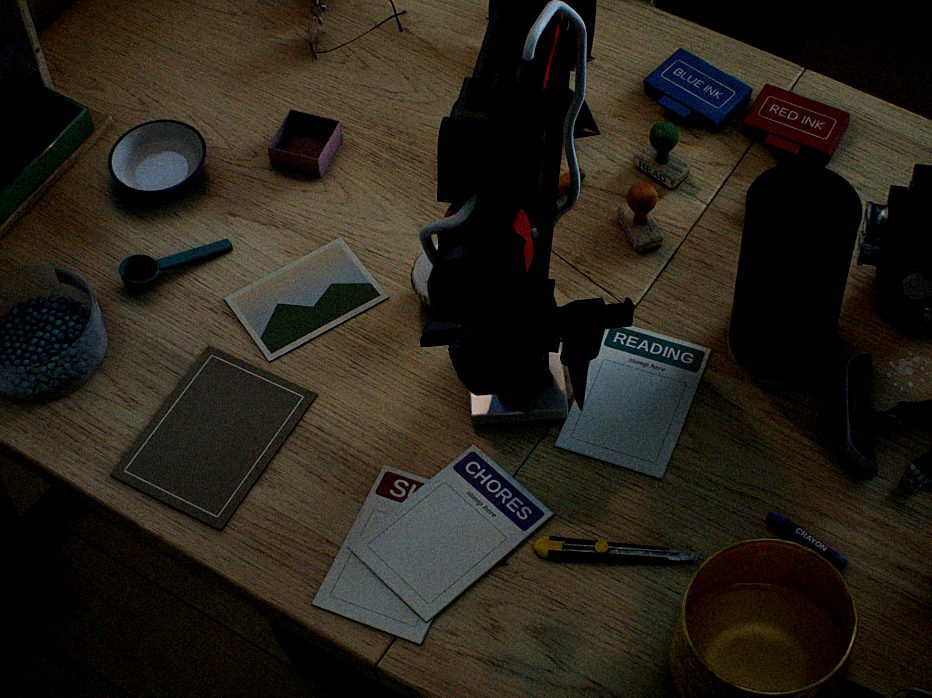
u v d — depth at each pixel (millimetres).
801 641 1397
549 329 1279
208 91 1822
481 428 1547
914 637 1400
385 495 1505
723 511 1483
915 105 2788
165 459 1537
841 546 1456
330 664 1730
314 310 1633
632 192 1624
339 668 1726
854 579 1436
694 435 1532
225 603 2288
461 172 1199
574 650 1409
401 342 1609
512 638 1419
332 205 1716
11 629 2275
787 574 1382
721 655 1398
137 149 1758
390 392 1575
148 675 2227
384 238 1686
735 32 2908
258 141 1774
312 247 1684
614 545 1460
